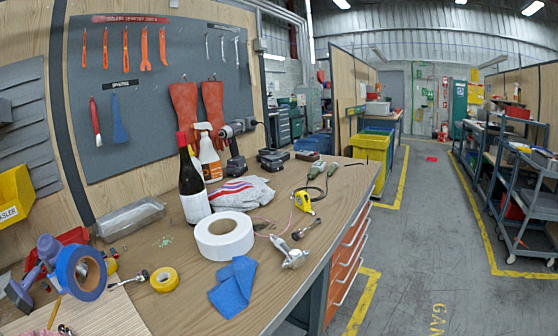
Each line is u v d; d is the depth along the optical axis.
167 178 0.873
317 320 0.750
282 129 5.062
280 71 5.765
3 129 0.243
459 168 2.963
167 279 0.391
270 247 0.506
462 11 3.656
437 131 5.398
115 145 0.645
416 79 5.383
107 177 0.629
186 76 0.860
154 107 0.762
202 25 0.860
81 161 0.533
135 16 0.582
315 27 6.877
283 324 0.886
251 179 0.860
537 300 0.443
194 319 0.298
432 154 3.855
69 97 0.457
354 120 2.974
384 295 1.124
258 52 1.233
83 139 0.531
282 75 5.869
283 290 0.371
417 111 5.687
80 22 0.404
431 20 4.442
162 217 0.654
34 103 0.344
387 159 2.565
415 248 1.484
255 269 0.410
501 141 1.370
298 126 5.614
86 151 0.547
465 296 0.870
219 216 0.563
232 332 0.278
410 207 2.107
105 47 0.505
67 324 0.188
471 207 1.821
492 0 2.744
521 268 0.784
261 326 0.292
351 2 5.759
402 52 5.434
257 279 0.404
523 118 1.169
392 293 1.122
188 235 0.562
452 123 4.726
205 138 0.898
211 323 0.294
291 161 1.172
